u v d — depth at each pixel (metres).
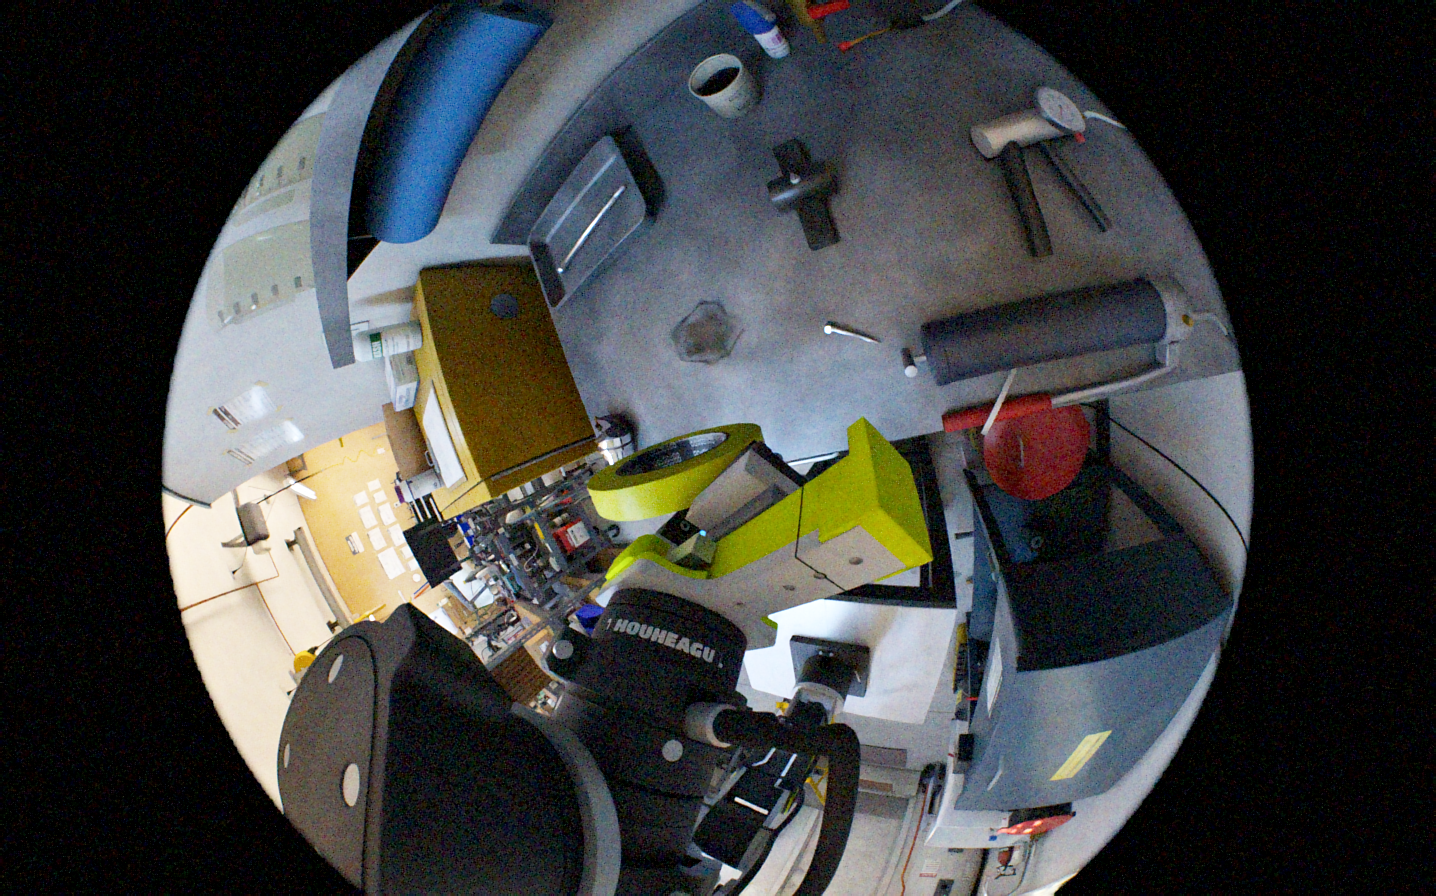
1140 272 0.087
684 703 0.075
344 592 2.578
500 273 0.535
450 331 0.453
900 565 0.058
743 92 0.198
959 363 0.215
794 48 0.157
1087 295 0.124
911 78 0.127
